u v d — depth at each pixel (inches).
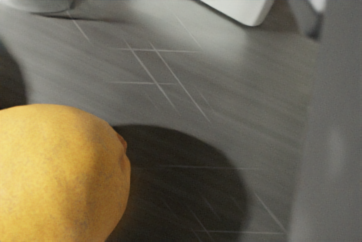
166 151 12.43
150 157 12.40
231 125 12.55
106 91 12.57
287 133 12.56
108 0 12.86
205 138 12.49
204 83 12.66
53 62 12.63
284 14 12.94
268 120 12.59
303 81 12.74
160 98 12.59
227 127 12.54
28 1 12.80
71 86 12.56
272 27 12.89
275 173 12.43
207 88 12.65
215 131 12.52
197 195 12.32
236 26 12.87
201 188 12.34
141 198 12.27
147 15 12.84
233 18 12.89
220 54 12.77
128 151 12.40
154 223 12.21
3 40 12.66
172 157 12.41
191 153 12.44
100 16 12.81
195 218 12.25
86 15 12.80
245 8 11.90
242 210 12.30
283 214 12.31
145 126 12.49
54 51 12.66
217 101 12.62
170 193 12.30
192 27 12.83
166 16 12.85
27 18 12.75
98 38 12.73
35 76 12.57
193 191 12.33
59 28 12.74
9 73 12.56
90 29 12.76
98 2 12.85
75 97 12.53
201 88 12.65
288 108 12.64
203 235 12.20
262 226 12.27
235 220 12.27
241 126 12.55
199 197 12.31
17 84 12.53
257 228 12.26
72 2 12.83
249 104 12.63
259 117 12.59
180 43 12.77
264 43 12.83
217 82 12.68
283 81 12.72
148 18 12.83
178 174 12.37
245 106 12.62
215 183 12.36
